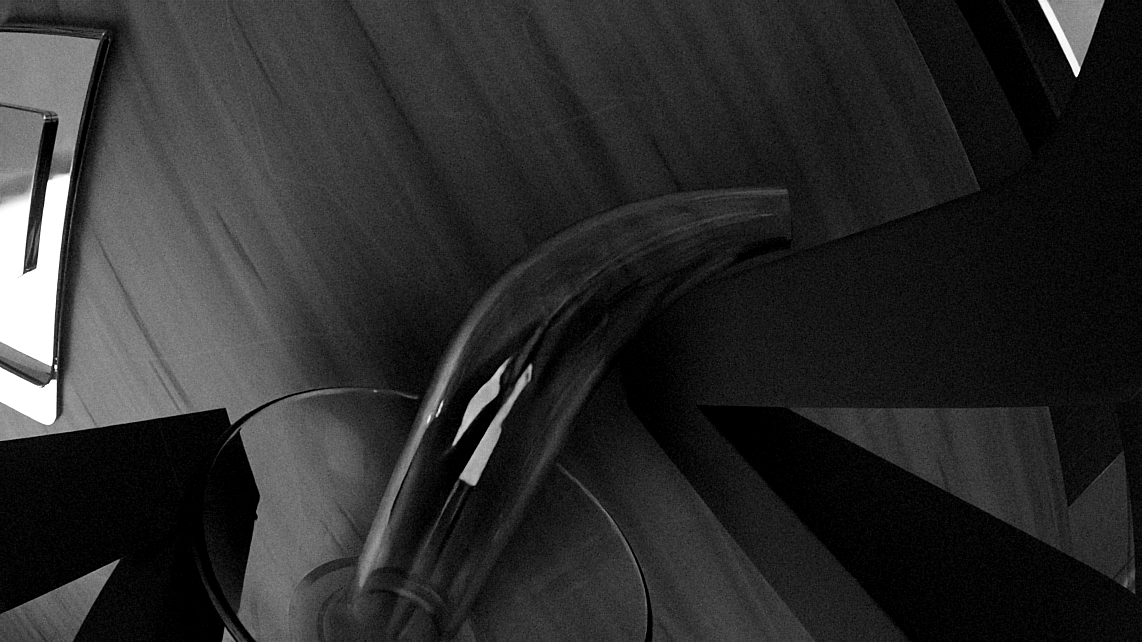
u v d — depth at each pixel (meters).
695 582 0.090
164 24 0.073
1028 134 0.166
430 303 0.081
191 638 0.051
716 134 0.080
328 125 0.077
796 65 0.079
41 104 0.070
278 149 0.077
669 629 0.091
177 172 0.076
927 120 0.081
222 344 0.081
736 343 0.054
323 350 0.081
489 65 0.077
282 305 0.080
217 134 0.076
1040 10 0.128
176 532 0.056
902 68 0.080
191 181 0.077
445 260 0.081
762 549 0.057
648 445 0.086
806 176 0.081
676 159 0.080
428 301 0.081
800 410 0.087
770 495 0.054
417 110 0.077
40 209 0.073
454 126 0.078
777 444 0.058
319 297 0.080
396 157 0.078
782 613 0.092
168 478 0.056
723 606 0.091
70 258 0.077
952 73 0.507
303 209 0.078
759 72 0.079
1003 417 0.089
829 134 0.081
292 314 0.080
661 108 0.079
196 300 0.079
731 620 0.092
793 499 0.052
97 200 0.076
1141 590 0.200
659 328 0.067
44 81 0.069
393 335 0.082
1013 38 0.147
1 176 0.069
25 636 0.087
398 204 0.079
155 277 0.078
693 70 0.078
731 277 0.052
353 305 0.081
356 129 0.077
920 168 0.082
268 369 0.081
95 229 0.077
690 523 0.088
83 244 0.077
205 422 0.066
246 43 0.074
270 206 0.078
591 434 0.085
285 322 0.081
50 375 0.077
